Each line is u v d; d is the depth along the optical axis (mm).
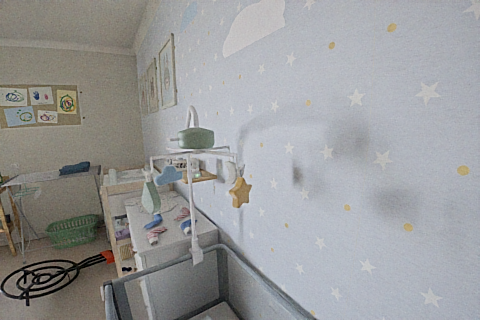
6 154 2121
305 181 585
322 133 519
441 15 291
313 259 594
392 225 405
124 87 2764
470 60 273
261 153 735
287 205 658
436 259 343
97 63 2527
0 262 1879
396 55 359
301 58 539
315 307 606
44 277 1743
